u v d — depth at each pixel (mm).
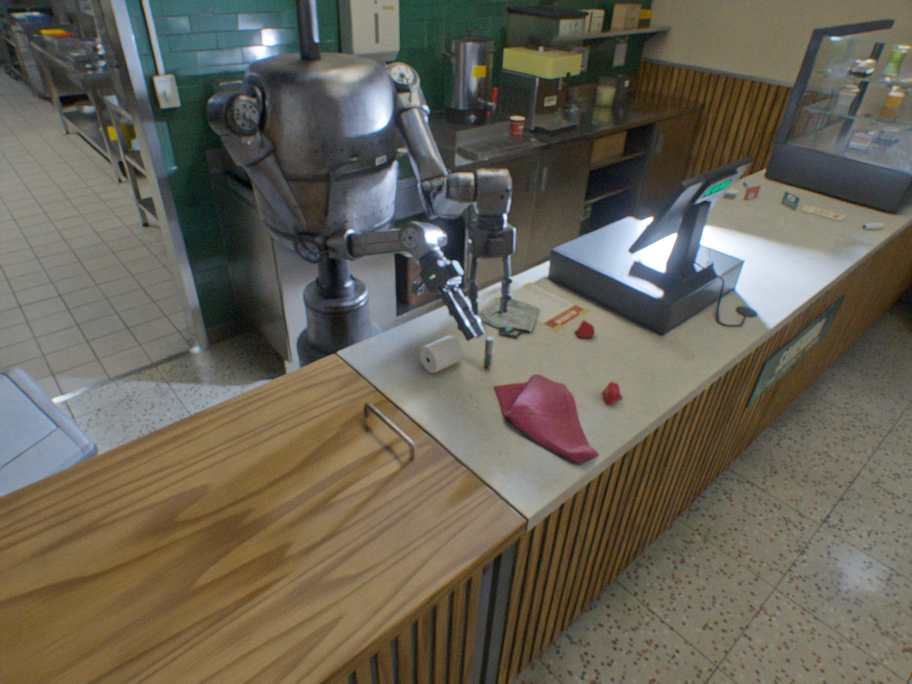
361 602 898
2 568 925
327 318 1813
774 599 1949
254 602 892
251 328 3164
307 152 1425
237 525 1007
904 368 3077
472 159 2917
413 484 1096
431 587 923
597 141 3676
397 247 1497
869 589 1991
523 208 3311
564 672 1730
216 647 834
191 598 894
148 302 3372
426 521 1028
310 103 1375
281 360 2954
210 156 2590
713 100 4143
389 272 2833
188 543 975
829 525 2210
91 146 5745
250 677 802
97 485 1070
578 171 3508
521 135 3308
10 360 2881
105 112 5995
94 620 861
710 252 1757
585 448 1162
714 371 1424
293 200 1493
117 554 953
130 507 1031
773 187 2568
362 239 1540
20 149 5596
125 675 799
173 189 2574
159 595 897
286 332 2604
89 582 911
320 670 813
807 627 1871
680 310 1549
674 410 1334
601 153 3768
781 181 2639
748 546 2120
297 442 1177
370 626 867
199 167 2607
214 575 928
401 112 1608
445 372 1385
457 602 1166
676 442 1618
